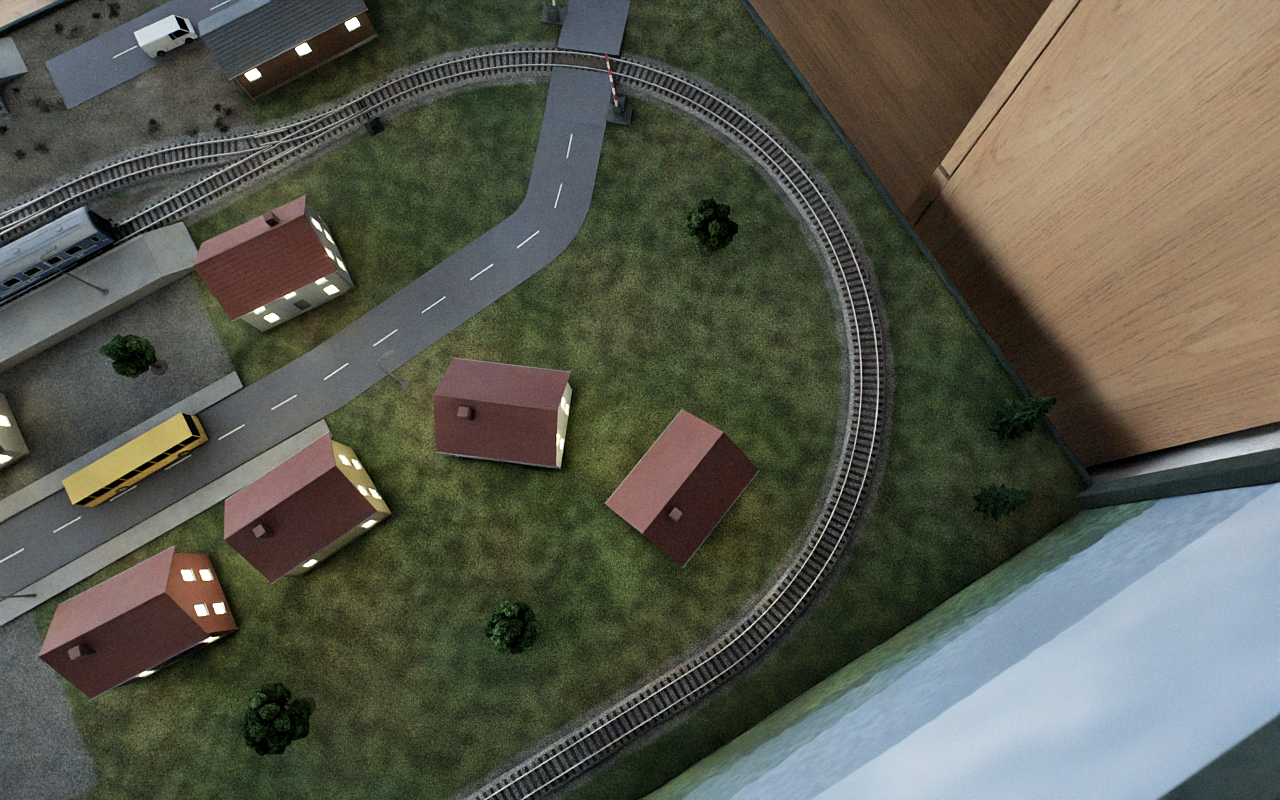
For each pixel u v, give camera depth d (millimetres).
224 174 861
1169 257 644
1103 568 574
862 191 858
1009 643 541
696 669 748
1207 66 529
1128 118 609
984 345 820
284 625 763
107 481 762
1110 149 641
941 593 766
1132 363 753
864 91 1823
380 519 778
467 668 754
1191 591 447
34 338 809
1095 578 564
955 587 767
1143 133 603
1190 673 362
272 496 703
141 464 766
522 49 892
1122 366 769
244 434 803
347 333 826
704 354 819
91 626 671
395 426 805
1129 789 307
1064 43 626
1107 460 875
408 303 832
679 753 736
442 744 739
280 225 746
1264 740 262
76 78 893
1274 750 255
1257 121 519
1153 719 344
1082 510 799
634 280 837
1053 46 637
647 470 724
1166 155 595
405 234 850
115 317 832
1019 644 528
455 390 719
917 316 827
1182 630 408
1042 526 779
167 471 796
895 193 1768
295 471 718
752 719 742
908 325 825
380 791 730
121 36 905
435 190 861
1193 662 370
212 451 800
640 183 861
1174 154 588
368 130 875
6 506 787
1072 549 668
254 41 834
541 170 865
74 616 690
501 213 854
